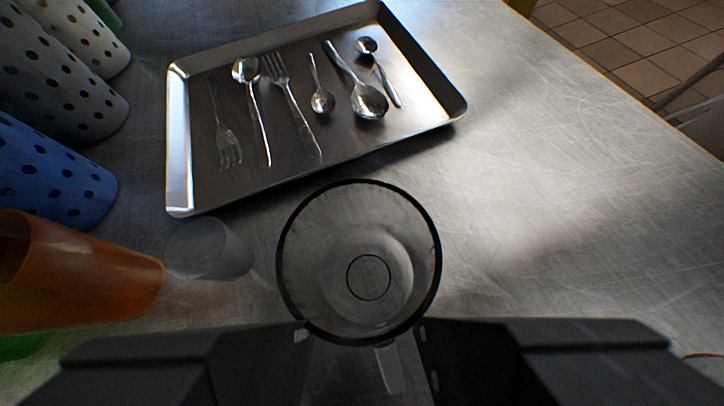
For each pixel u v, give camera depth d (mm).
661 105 822
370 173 242
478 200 218
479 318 64
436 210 218
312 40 346
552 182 218
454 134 253
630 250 187
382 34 336
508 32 315
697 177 207
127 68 368
